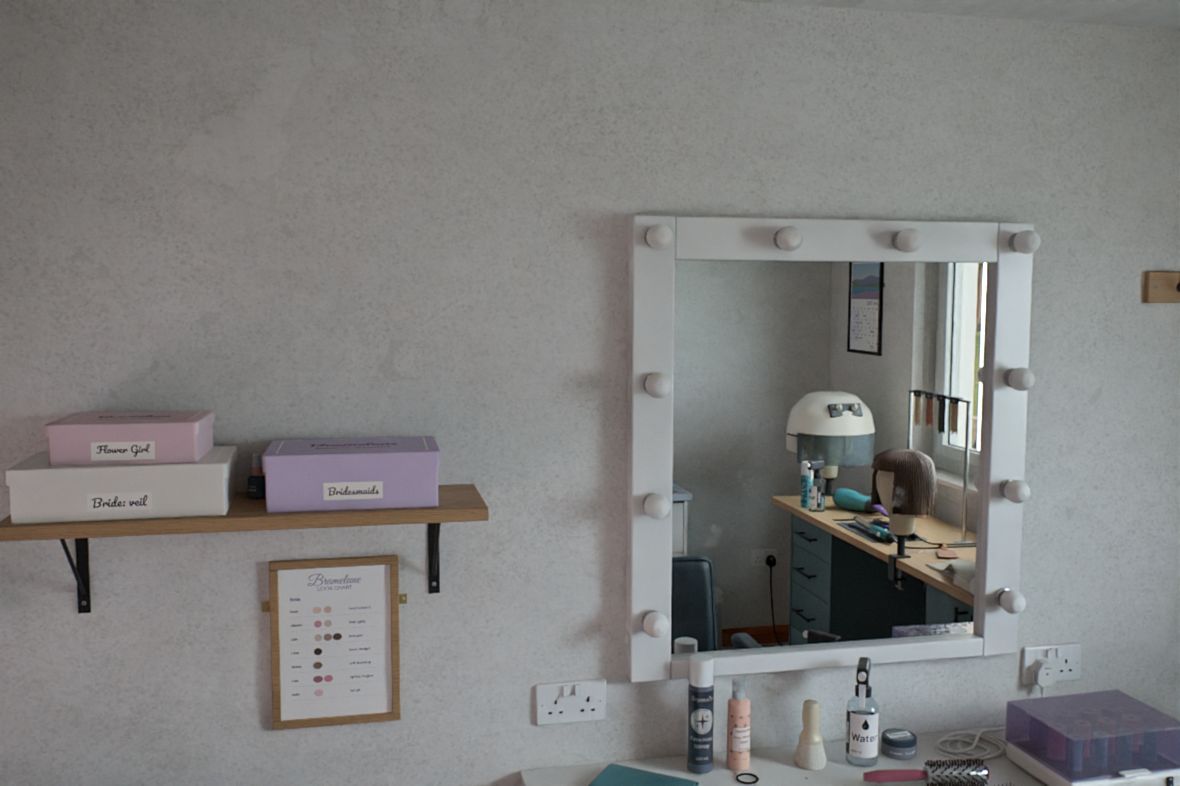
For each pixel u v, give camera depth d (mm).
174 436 1819
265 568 2075
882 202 2280
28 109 1915
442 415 2121
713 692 2200
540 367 2154
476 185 2095
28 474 1758
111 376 1984
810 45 2215
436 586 2145
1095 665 2497
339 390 2074
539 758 2228
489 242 2110
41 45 1910
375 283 2071
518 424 2155
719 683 2299
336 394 2074
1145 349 2450
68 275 1953
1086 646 2488
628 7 2127
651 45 2144
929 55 2273
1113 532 2476
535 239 2129
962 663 2422
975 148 2315
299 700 2103
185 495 1821
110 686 2033
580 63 2117
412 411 2108
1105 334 2424
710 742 2201
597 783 2126
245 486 2053
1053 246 2376
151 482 1807
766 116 2208
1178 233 2441
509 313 2131
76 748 2030
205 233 1997
